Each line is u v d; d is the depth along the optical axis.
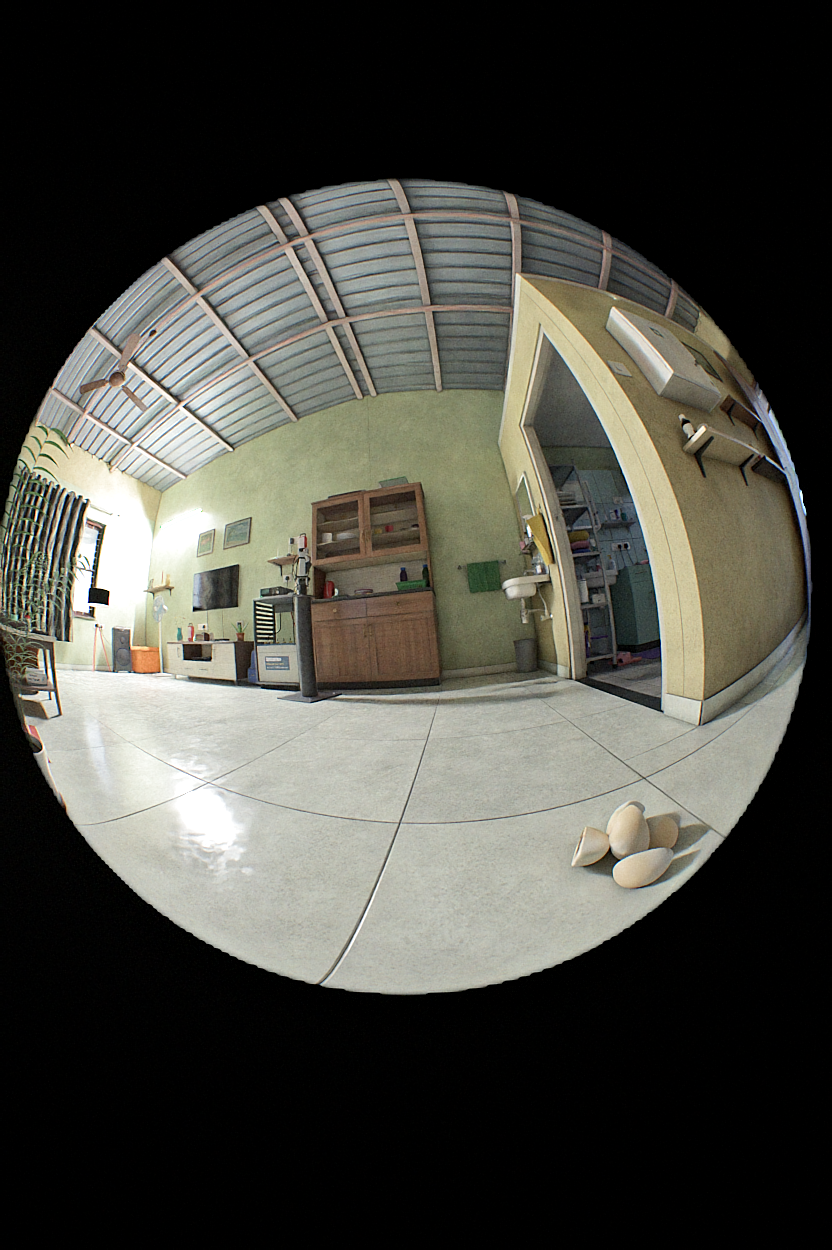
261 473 3.579
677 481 0.616
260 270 1.203
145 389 1.940
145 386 1.896
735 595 0.510
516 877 0.267
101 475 2.557
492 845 0.376
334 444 3.422
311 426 3.564
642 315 0.739
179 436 3.059
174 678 2.914
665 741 0.517
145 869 0.127
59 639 1.699
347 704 1.879
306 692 2.122
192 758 0.740
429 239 1.098
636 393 0.685
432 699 1.860
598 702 1.105
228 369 2.314
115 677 2.221
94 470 2.371
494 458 3.014
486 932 0.153
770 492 0.451
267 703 1.887
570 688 1.508
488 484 2.976
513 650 2.664
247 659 2.973
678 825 0.189
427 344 2.547
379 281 1.663
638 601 2.084
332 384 3.162
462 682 2.405
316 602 2.631
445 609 2.846
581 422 2.408
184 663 2.883
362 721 1.430
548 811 0.443
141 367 1.599
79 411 1.316
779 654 0.354
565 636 1.849
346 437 3.409
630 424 0.740
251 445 3.742
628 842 0.204
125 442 2.491
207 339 1.792
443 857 0.364
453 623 2.810
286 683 2.544
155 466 3.386
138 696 1.546
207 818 0.411
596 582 2.295
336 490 3.287
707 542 0.567
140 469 3.250
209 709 1.541
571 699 1.278
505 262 1.245
